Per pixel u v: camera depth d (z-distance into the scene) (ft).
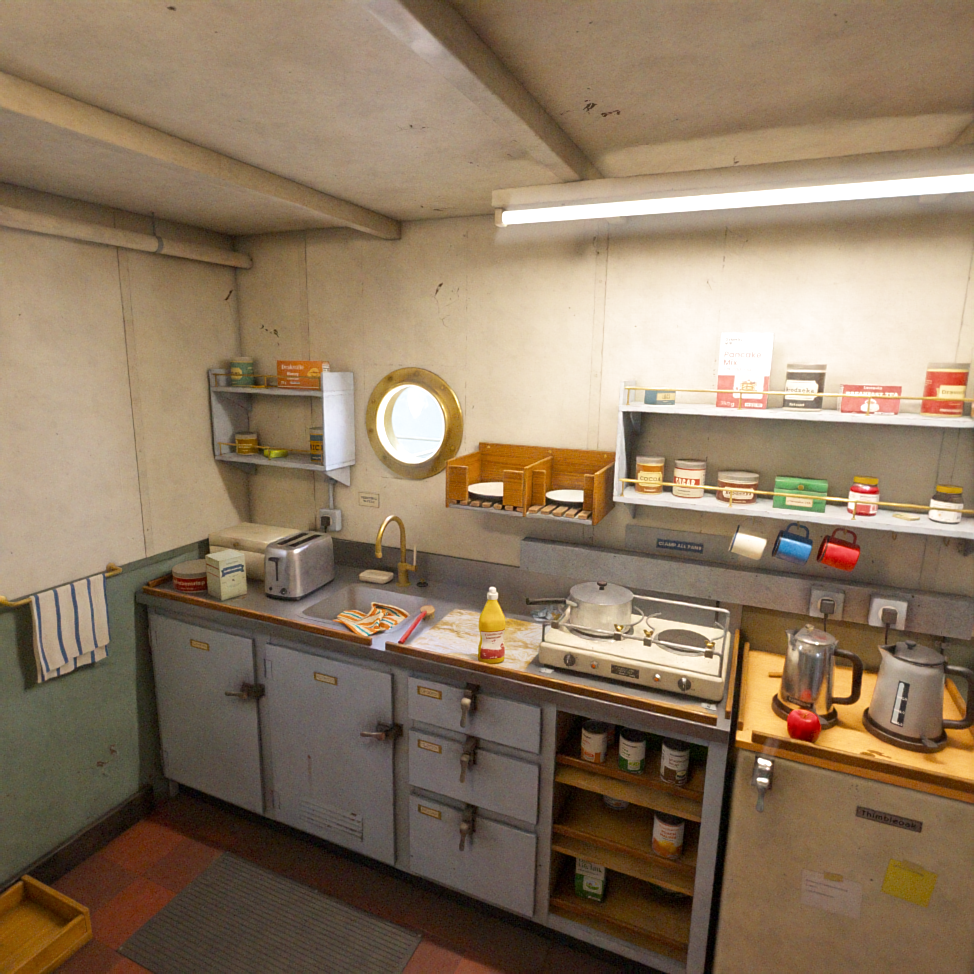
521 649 6.309
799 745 4.904
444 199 6.381
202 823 7.932
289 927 6.485
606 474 6.466
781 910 5.200
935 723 4.946
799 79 3.533
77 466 6.873
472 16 2.939
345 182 5.807
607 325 6.729
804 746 4.890
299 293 8.266
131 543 7.566
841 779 4.824
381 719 6.512
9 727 6.475
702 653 5.685
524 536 7.564
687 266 6.307
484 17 2.946
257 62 3.435
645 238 6.420
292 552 7.368
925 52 3.195
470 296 7.303
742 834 5.221
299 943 6.310
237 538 8.140
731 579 6.480
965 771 4.722
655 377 6.623
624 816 6.470
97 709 7.362
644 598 6.463
